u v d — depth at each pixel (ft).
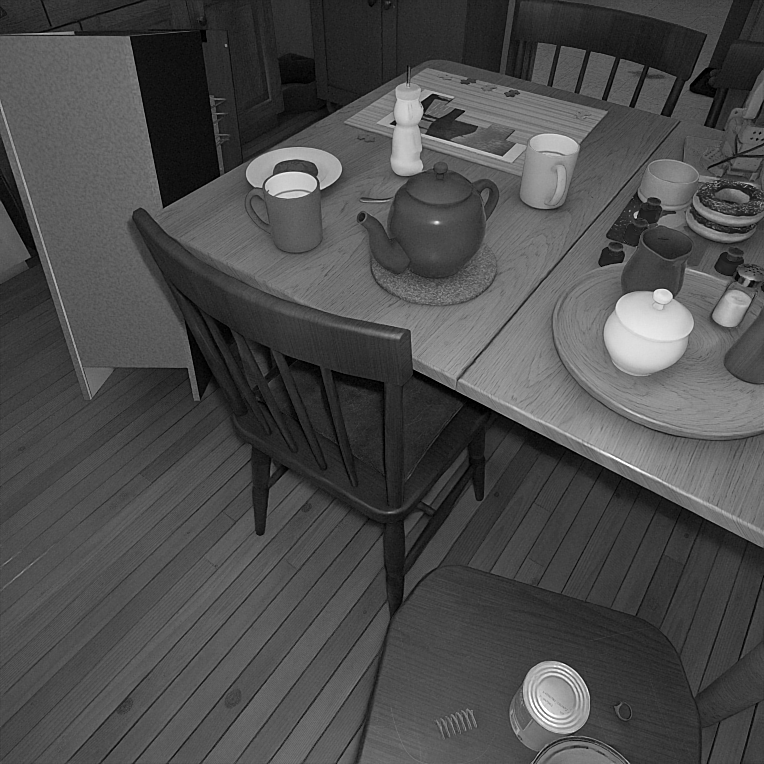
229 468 5.068
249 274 2.901
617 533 4.653
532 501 4.846
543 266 2.936
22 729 3.748
